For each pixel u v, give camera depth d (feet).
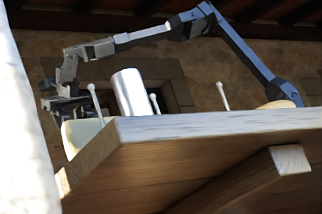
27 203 0.977
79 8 15.140
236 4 17.497
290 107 3.522
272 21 19.434
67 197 3.174
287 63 18.752
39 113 13.396
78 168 2.977
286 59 18.847
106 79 14.838
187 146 2.934
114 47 4.636
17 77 1.091
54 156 13.044
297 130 3.256
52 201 1.009
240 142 3.143
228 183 3.640
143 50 15.942
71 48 4.588
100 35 15.436
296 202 5.673
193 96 16.034
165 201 3.963
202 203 3.856
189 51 16.791
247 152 3.381
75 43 14.900
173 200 4.006
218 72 16.959
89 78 14.571
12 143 1.016
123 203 3.671
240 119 3.063
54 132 13.347
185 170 3.357
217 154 3.235
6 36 1.134
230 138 3.020
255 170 3.442
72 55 4.566
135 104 2.971
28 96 1.090
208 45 17.301
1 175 0.980
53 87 4.861
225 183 3.663
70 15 14.876
